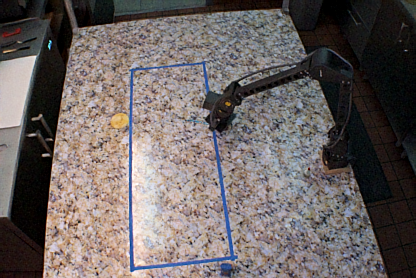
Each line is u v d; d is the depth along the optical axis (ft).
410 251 6.736
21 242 4.920
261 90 4.297
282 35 6.647
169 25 6.826
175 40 6.567
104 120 5.520
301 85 5.915
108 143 5.275
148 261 4.274
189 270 4.213
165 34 6.671
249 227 4.530
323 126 5.432
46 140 5.968
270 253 4.326
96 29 6.813
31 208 5.049
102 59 6.310
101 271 4.185
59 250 4.323
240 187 4.859
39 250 5.280
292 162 5.074
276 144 5.251
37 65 5.790
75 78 6.052
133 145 5.254
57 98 6.846
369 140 8.334
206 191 4.829
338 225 4.514
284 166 5.039
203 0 11.564
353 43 9.460
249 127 5.428
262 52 6.370
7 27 6.396
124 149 5.214
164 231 4.503
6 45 6.000
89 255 4.300
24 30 6.306
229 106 4.578
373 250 4.294
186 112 5.597
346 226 4.501
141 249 4.362
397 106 7.693
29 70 5.605
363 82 9.454
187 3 11.473
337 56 3.760
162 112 5.601
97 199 4.753
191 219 4.599
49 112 6.327
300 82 5.954
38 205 5.331
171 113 5.588
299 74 3.907
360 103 9.023
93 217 4.601
